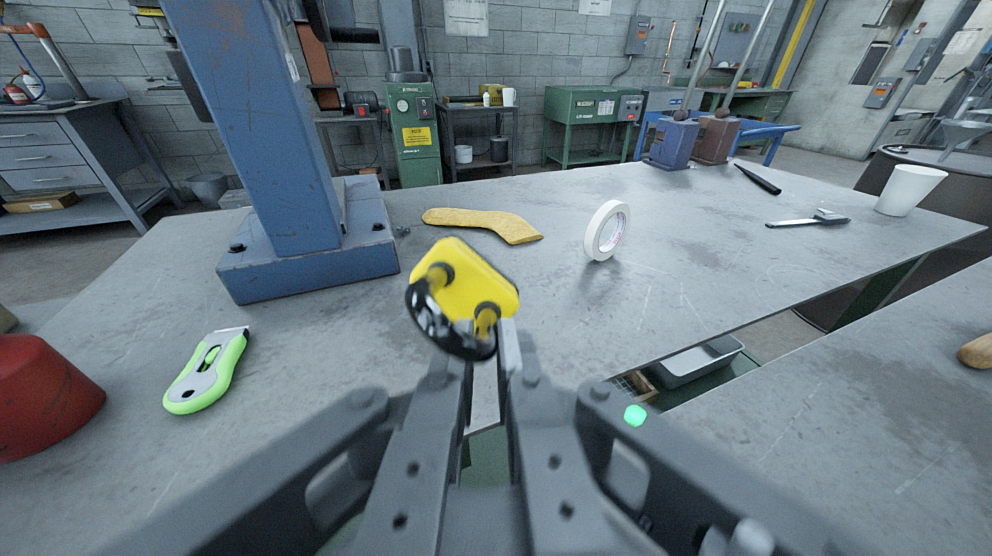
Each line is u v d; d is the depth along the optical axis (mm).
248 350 406
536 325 453
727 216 785
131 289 504
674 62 4298
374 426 77
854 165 4543
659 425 75
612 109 3525
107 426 321
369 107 2886
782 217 786
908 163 1323
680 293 522
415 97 2667
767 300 511
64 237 2405
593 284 538
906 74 4193
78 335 421
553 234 687
